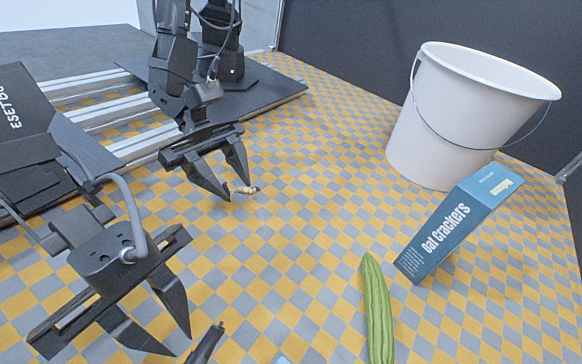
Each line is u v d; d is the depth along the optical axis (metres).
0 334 0.305
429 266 0.426
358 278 0.448
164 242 0.426
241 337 0.351
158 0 0.433
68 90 0.614
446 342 0.400
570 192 0.761
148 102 0.632
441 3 0.813
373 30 0.949
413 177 0.669
